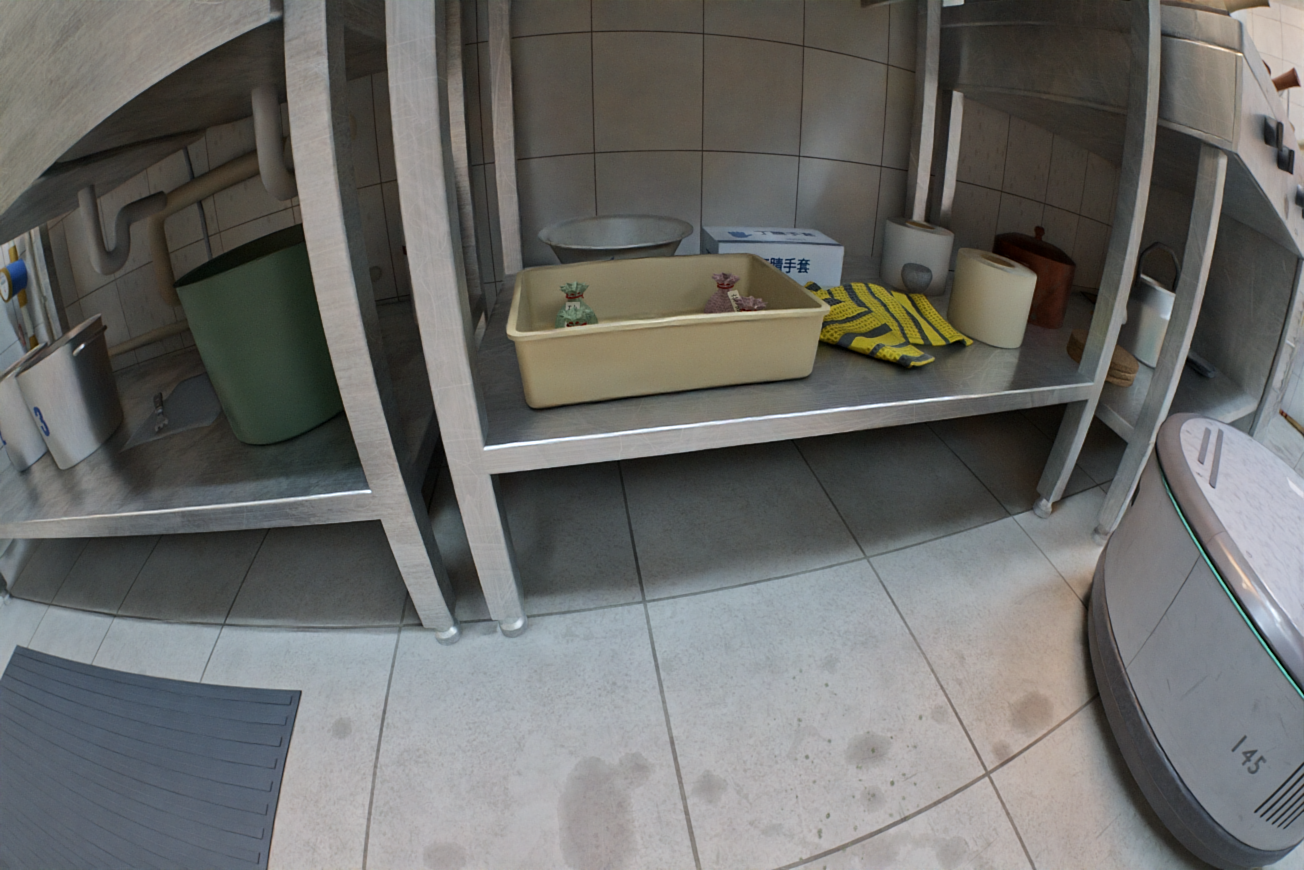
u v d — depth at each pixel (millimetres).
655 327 424
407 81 253
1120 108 401
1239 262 614
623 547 630
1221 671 189
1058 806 302
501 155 717
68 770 207
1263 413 604
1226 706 175
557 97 736
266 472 406
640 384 451
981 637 484
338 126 260
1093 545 576
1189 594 246
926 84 753
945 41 724
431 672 469
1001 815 316
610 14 679
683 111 785
